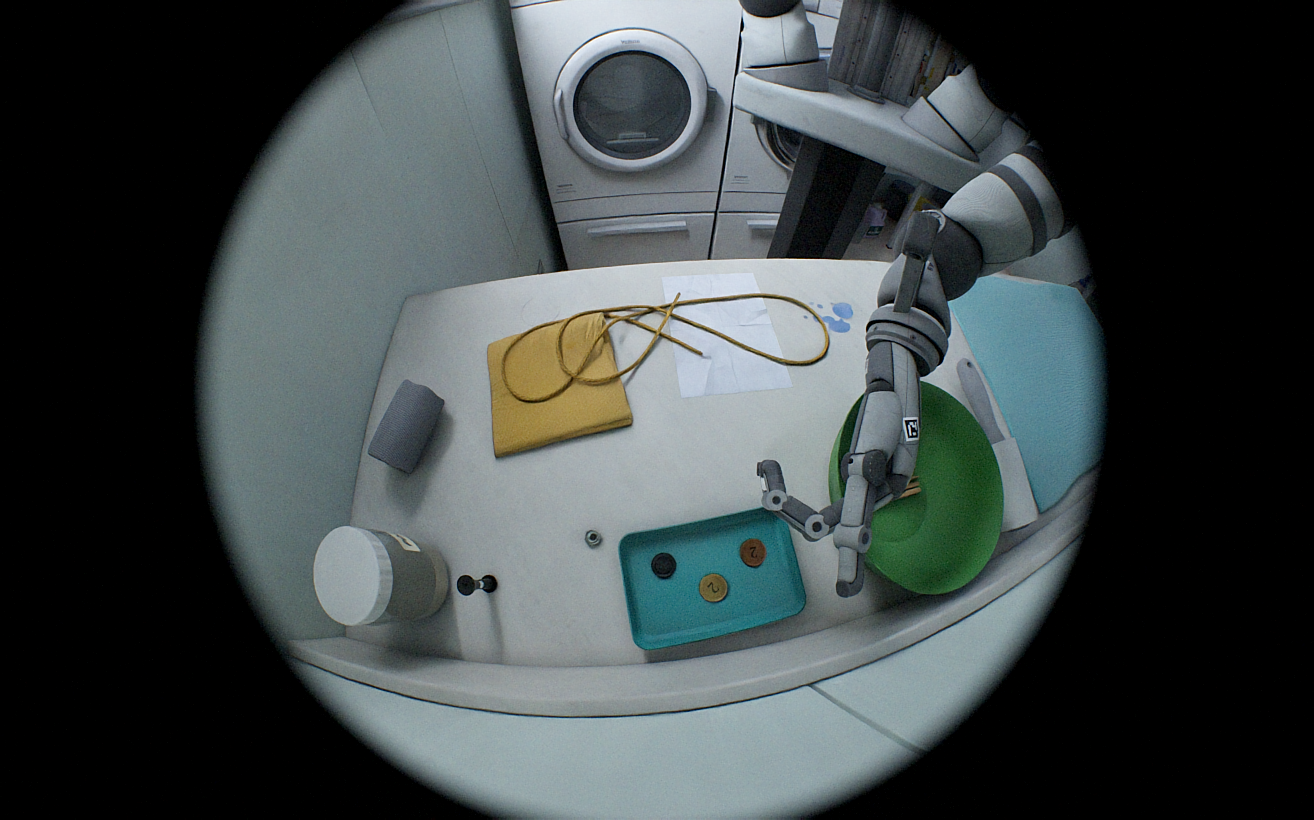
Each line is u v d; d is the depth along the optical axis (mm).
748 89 531
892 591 259
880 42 404
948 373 374
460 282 627
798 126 527
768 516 296
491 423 346
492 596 265
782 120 536
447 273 573
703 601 263
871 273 457
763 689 170
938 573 232
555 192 1219
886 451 178
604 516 303
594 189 1232
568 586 272
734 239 1516
